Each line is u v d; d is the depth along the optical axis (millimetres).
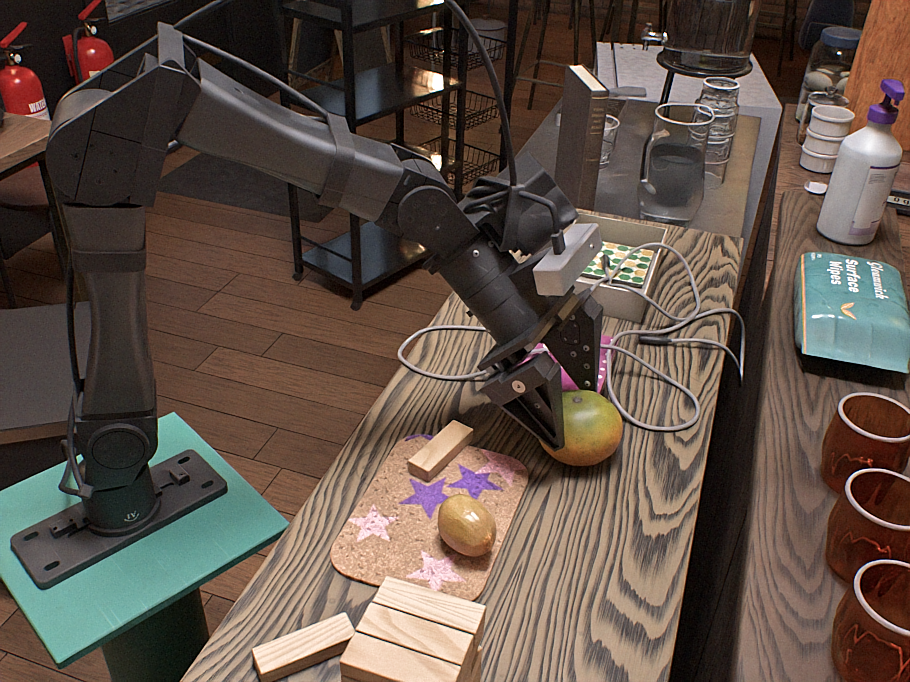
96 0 3103
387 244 3079
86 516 817
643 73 2327
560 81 4931
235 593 1924
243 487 879
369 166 680
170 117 605
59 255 2525
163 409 2437
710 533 1349
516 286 769
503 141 3182
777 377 882
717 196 1592
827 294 920
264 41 4401
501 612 693
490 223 766
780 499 738
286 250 3211
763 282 1431
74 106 614
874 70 1854
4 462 1650
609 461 844
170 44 620
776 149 4189
